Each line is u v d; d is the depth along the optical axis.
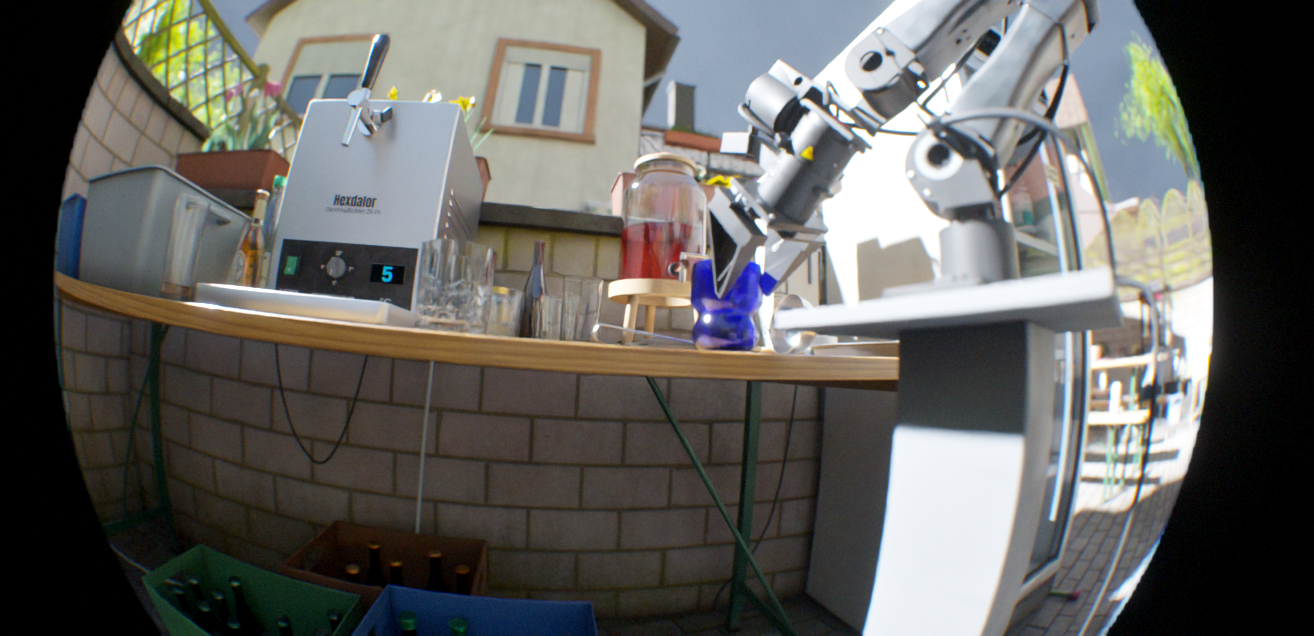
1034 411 0.203
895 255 1.006
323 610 0.559
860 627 0.883
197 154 0.980
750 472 1.072
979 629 0.174
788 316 0.310
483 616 0.616
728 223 0.424
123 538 0.421
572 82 5.560
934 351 0.261
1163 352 2.128
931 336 0.264
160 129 0.868
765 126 0.428
